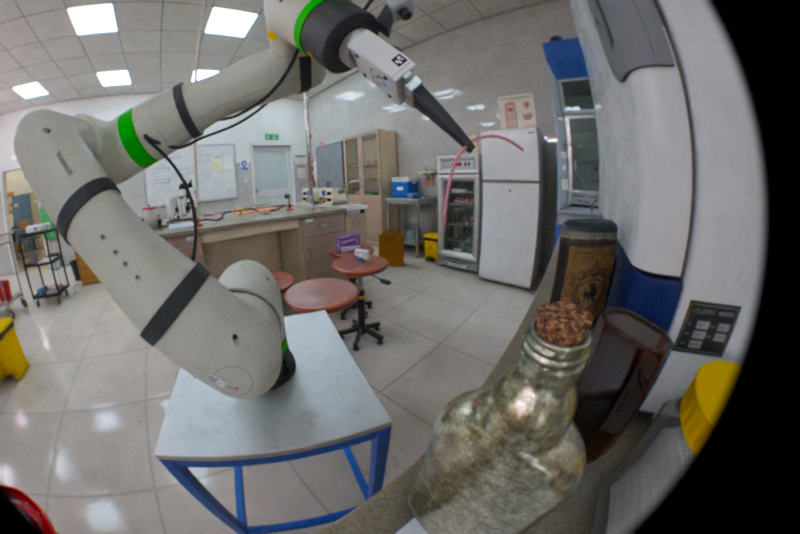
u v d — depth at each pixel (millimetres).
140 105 328
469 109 2863
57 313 1487
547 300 378
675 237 74
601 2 88
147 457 564
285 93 429
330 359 526
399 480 133
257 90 394
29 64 1271
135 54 2436
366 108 4406
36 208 4163
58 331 1223
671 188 76
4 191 1978
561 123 1482
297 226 2096
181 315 220
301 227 2101
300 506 503
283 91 420
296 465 696
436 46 3016
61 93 2401
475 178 2436
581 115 1344
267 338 281
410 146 3763
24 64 1194
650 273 100
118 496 308
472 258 2564
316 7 249
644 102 86
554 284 217
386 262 1551
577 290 190
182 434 277
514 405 59
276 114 5648
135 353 1289
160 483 463
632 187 132
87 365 999
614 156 210
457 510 62
